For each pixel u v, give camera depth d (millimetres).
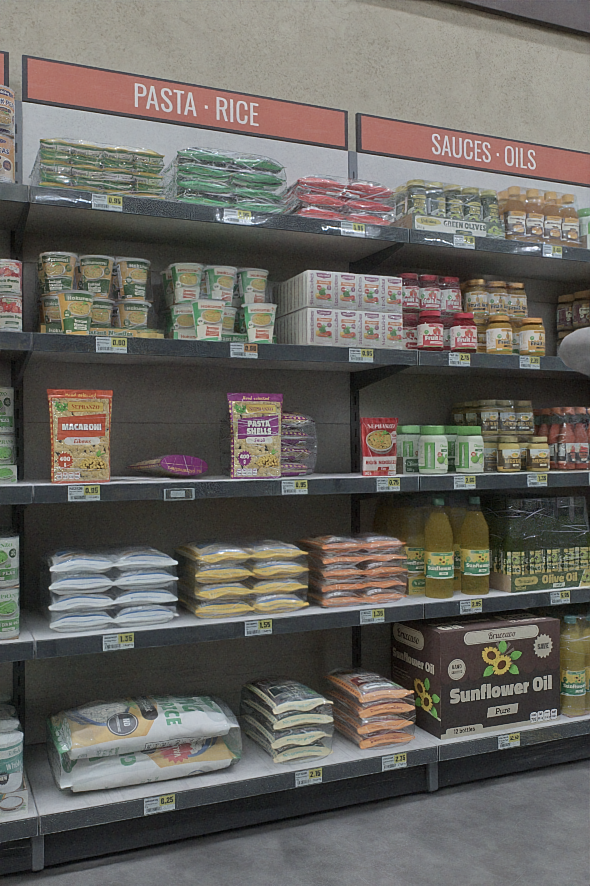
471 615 2407
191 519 2356
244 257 2427
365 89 2669
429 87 2766
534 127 2939
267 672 2444
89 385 2246
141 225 2120
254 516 2432
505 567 2370
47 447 2201
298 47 2577
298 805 2030
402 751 2113
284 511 2471
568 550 2432
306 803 2038
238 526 2412
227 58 2483
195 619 2018
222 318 2060
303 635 2492
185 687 2345
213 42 2466
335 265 2545
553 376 2788
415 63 2745
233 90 2490
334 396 2540
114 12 2350
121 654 2274
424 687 2260
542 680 2316
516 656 2282
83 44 2315
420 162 2670
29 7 2258
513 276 2794
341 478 2134
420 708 2280
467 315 2329
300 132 2499
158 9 2401
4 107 1875
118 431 2276
